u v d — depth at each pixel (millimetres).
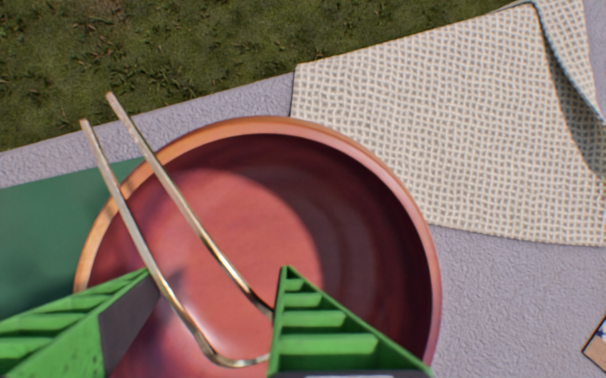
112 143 316
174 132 322
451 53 347
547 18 355
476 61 350
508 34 354
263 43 1076
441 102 345
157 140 320
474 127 349
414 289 265
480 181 348
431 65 346
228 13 1068
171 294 130
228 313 306
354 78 334
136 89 1034
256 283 312
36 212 306
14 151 310
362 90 335
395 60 342
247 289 129
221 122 212
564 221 354
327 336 85
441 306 212
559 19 355
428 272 227
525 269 353
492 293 349
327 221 316
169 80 1045
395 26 1120
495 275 350
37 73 1008
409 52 344
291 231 315
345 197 307
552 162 356
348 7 1106
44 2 1015
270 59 1077
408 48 344
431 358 210
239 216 310
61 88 1013
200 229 128
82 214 309
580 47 352
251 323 308
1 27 1001
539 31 358
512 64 354
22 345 83
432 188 342
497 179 350
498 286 350
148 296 130
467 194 346
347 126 332
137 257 273
